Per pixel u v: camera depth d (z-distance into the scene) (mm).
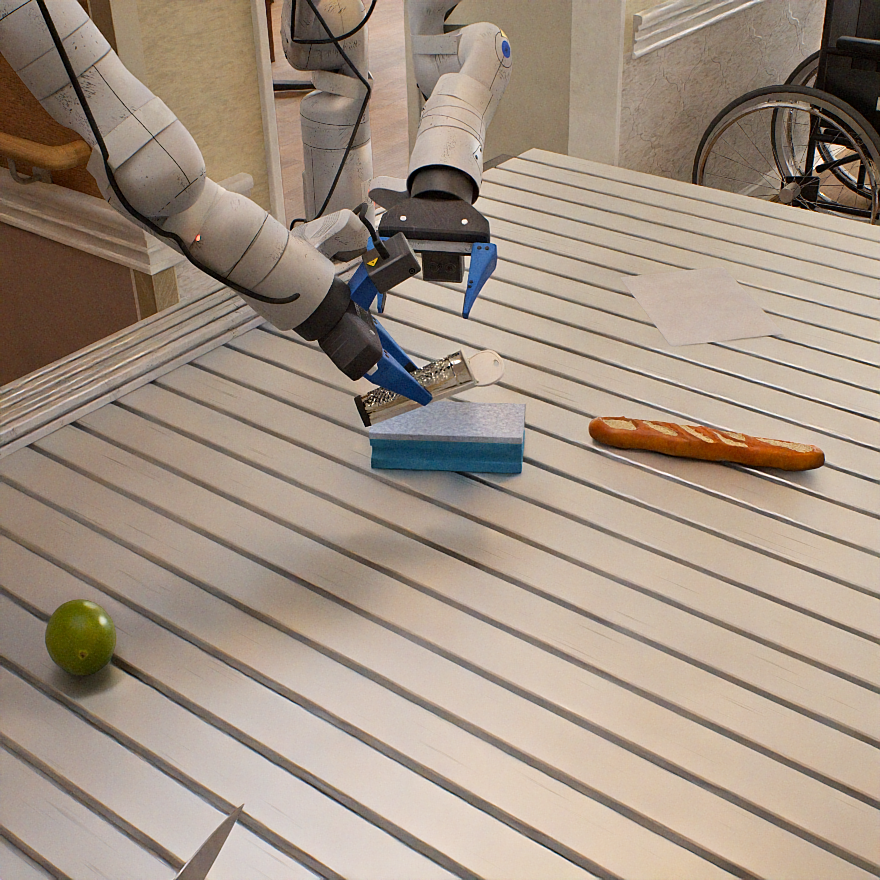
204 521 1304
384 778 1002
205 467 1389
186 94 2292
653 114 3649
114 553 1261
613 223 1937
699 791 983
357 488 1347
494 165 2173
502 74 1359
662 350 1590
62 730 1056
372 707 1070
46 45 955
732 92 4002
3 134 2352
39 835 963
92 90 975
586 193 2044
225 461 1399
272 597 1197
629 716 1053
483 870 925
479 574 1218
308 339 1133
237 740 1058
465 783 996
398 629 1159
